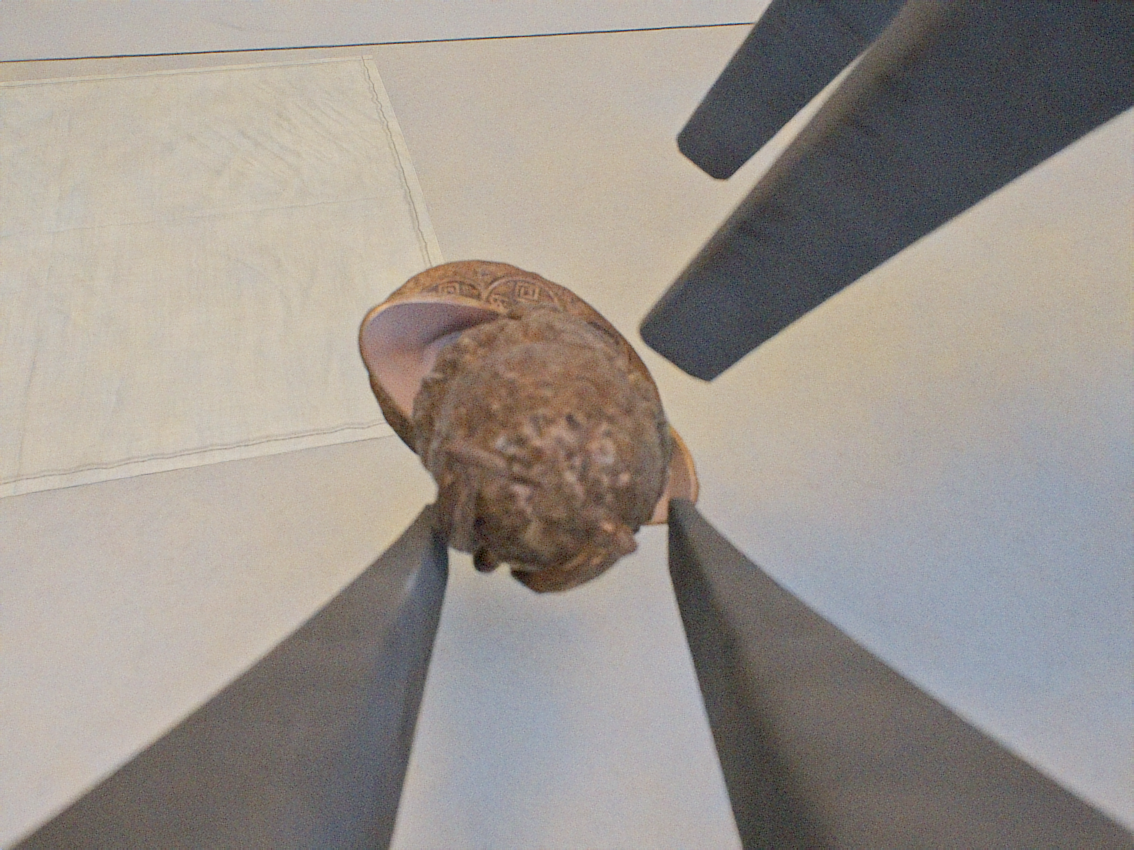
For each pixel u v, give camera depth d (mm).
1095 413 439
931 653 344
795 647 106
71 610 349
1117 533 387
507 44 723
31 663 333
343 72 679
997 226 552
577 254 523
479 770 308
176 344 458
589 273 510
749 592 122
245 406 428
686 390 444
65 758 308
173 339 460
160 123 617
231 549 371
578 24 737
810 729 89
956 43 102
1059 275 518
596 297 495
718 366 143
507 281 233
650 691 330
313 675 102
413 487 396
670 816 299
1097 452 420
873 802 77
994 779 80
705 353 142
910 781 80
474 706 324
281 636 343
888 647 345
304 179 572
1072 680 338
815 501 396
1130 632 353
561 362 142
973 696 332
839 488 401
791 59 184
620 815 299
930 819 75
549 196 566
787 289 131
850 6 177
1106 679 338
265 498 390
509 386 138
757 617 114
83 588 356
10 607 349
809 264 127
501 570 366
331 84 665
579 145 612
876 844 72
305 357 453
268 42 702
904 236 120
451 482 134
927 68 104
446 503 136
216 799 80
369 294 490
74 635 341
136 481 395
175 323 469
